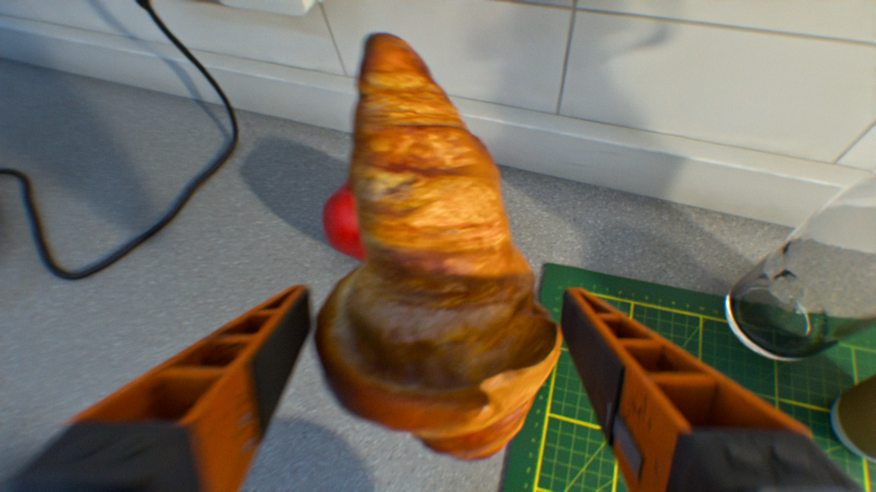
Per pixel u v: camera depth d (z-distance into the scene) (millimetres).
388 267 127
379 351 129
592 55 339
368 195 125
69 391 403
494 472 336
